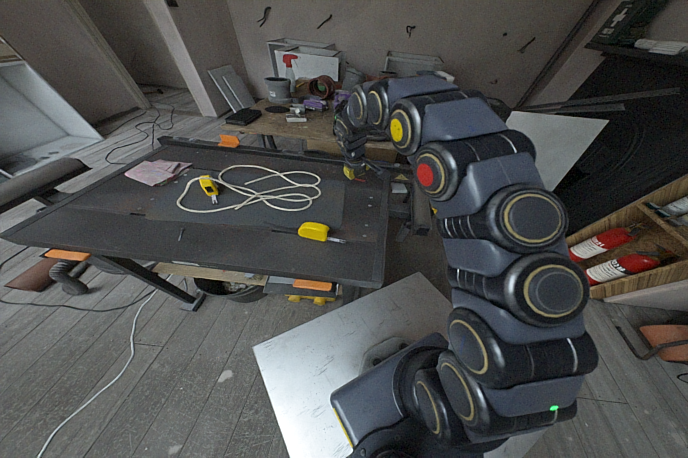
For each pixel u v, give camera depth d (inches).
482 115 5.89
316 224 19.36
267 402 33.14
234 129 38.34
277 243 20.09
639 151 48.42
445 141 5.68
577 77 69.64
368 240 21.31
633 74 51.20
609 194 50.76
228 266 18.44
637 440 33.70
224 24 97.45
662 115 45.78
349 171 22.92
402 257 55.16
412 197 26.69
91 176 67.26
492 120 5.83
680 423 35.68
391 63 107.40
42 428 29.30
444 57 104.76
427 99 6.15
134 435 29.57
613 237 45.13
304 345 17.59
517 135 5.72
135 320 39.45
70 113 73.70
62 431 29.28
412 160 7.22
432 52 103.61
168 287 33.83
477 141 5.57
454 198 5.86
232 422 31.27
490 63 104.87
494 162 5.37
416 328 19.31
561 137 51.14
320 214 23.19
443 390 7.37
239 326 40.43
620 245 45.87
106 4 101.12
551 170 56.58
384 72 63.86
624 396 37.76
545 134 50.68
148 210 21.64
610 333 45.60
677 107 42.48
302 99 51.46
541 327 5.20
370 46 104.14
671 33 47.95
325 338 18.10
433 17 93.38
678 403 37.67
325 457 13.33
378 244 20.98
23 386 32.08
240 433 30.55
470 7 89.71
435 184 6.01
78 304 40.74
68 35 77.83
